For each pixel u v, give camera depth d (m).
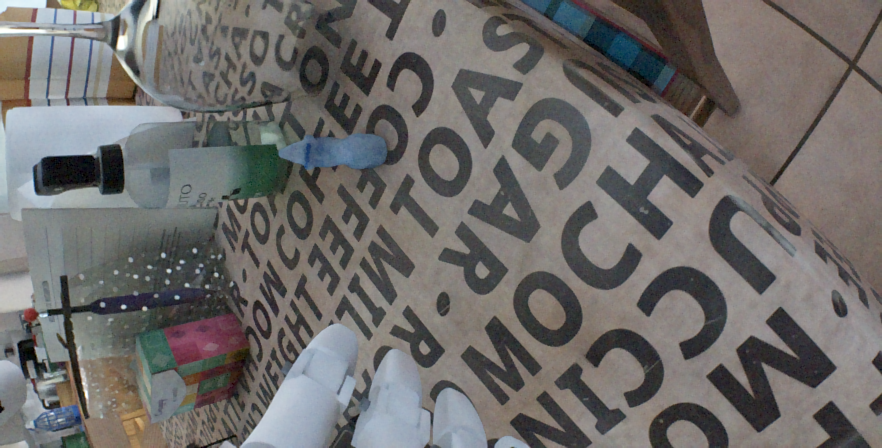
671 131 0.158
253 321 0.376
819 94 0.630
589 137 0.169
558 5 0.505
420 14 0.219
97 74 0.552
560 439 0.189
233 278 0.395
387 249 0.252
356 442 0.093
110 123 0.390
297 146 0.227
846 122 0.601
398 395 0.108
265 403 0.383
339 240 0.280
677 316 0.152
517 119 0.190
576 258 0.179
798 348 0.121
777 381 0.126
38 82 0.488
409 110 0.232
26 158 0.315
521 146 0.190
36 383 1.868
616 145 0.162
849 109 0.594
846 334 0.109
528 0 0.530
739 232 0.135
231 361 0.383
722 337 0.140
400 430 0.090
